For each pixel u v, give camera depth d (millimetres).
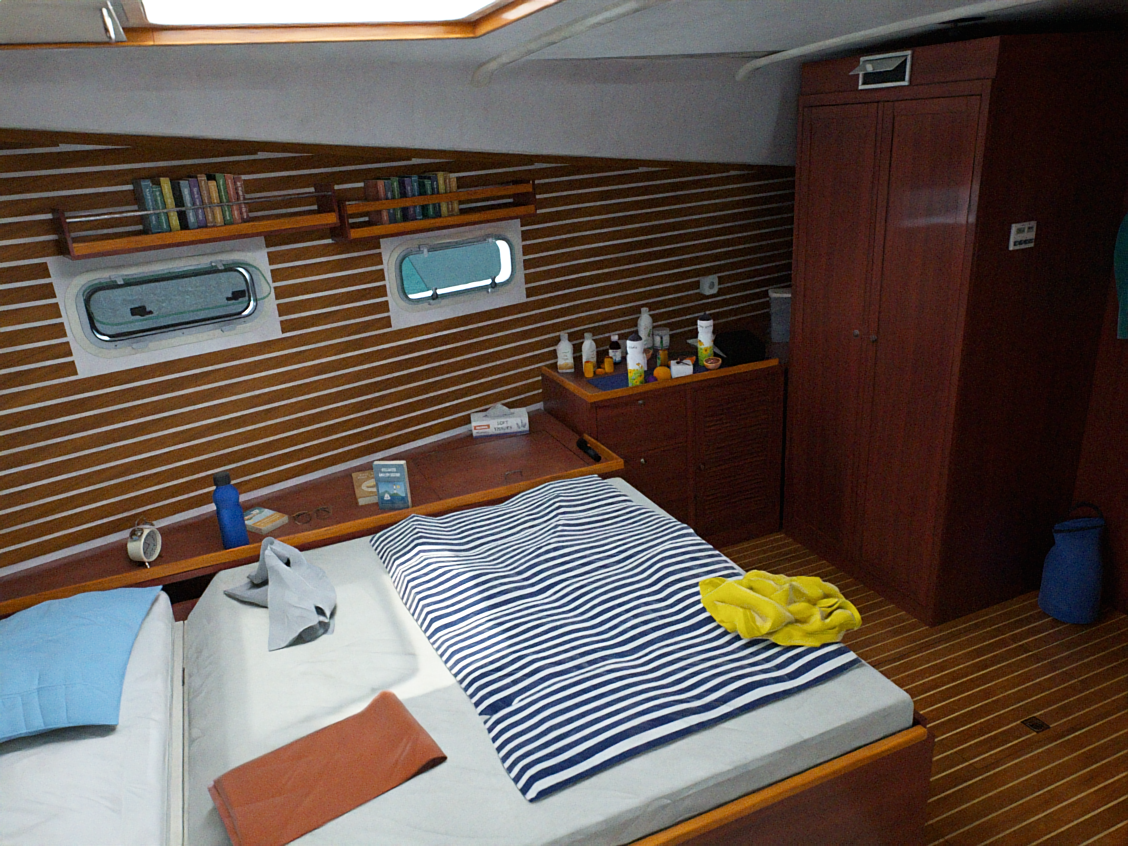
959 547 2920
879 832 1759
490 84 2602
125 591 2182
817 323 3243
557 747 1589
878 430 3048
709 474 3496
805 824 1649
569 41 2185
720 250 3974
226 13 1552
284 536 2591
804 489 3527
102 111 2048
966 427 2747
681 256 3854
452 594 2110
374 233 2791
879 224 2843
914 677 2744
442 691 1823
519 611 2026
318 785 1575
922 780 1765
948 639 2925
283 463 2932
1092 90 2518
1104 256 2764
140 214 2347
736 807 1554
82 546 2587
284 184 2705
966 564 2964
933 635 2952
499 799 1520
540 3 1437
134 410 2584
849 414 3168
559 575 2163
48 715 1744
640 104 2998
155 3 1493
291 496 2880
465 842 1433
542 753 1579
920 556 2976
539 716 1673
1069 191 2608
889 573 3140
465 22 1757
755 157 3479
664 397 3280
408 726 1680
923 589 2987
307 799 1543
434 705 1780
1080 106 2518
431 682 1855
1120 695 2603
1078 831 2138
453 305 3218
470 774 1583
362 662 1943
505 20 1595
